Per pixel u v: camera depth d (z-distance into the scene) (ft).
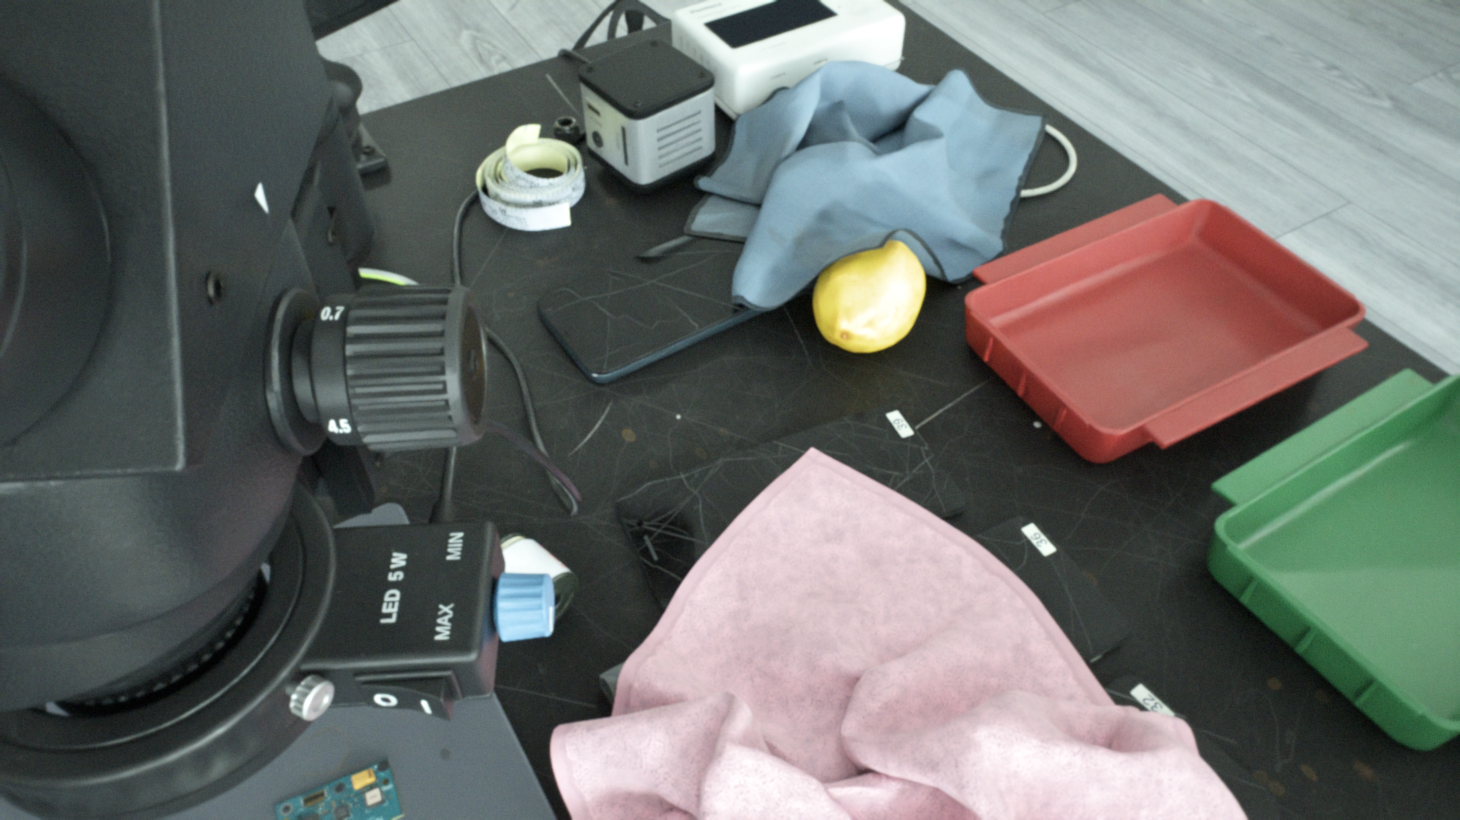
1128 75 6.922
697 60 2.323
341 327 0.664
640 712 1.310
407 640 0.862
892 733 1.326
